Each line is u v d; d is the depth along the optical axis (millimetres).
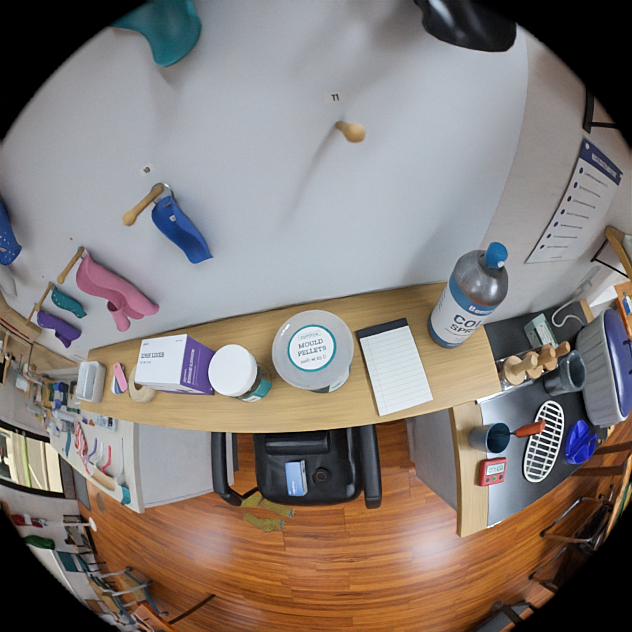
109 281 199
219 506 1206
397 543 903
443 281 342
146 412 350
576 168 86
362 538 973
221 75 73
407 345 304
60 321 273
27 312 220
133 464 566
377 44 57
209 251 209
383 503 1063
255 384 323
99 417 680
